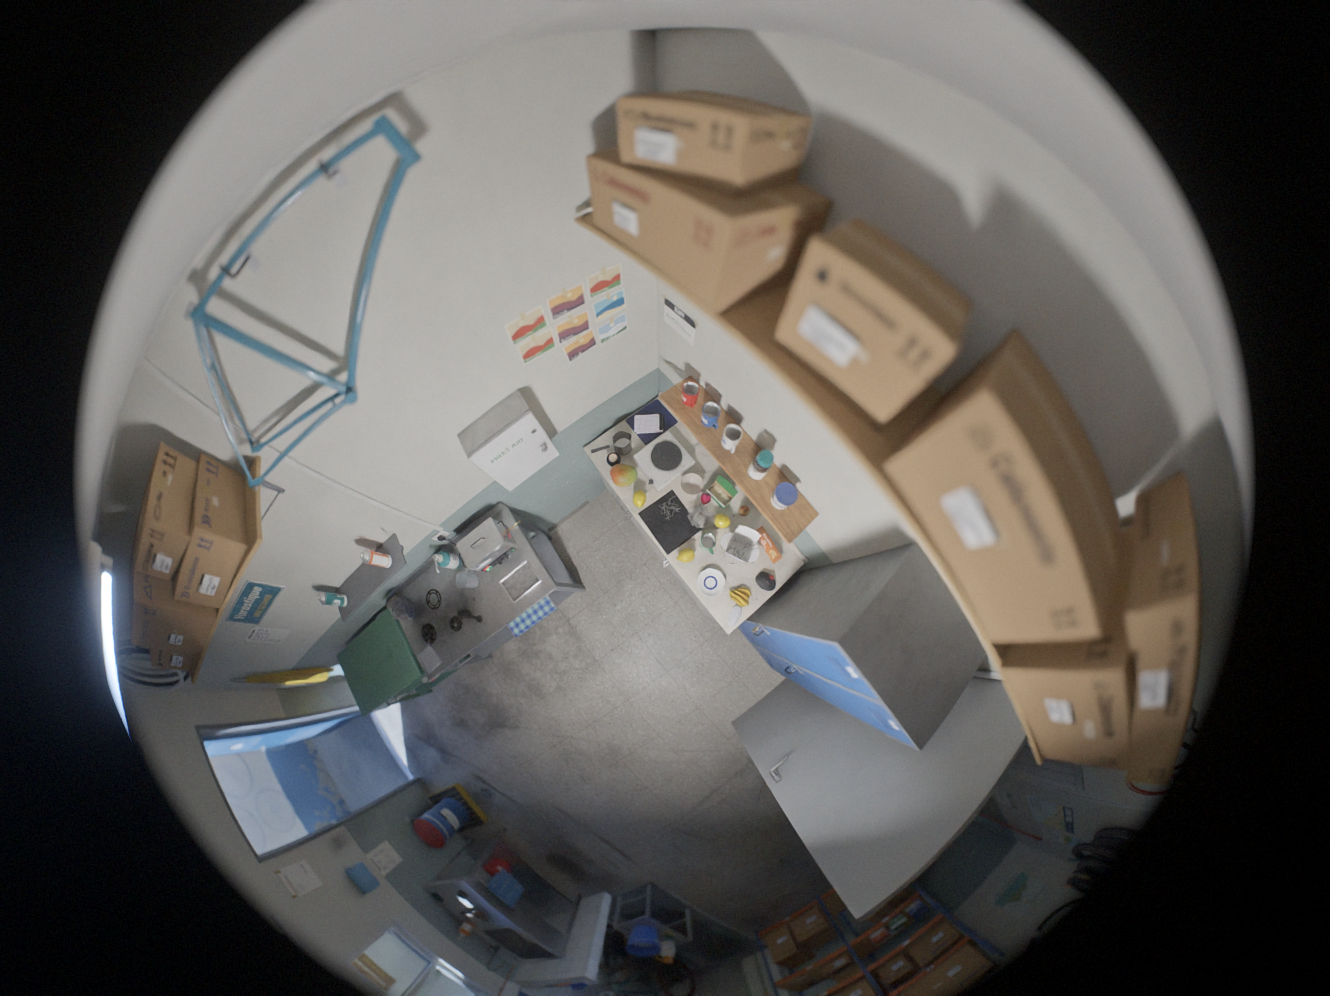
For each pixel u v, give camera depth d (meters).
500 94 0.356
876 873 0.374
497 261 0.771
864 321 0.407
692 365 1.523
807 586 1.506
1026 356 0.296
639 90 0.511
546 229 0.787
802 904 1.291
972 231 0.302
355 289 0.511
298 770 1.138
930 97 0.169
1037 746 0.265
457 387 1.031
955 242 0.346
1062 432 0.250
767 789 1.938
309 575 0.949
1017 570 0.299
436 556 1.537
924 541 0.467
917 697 0.717
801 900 1.323
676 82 0.470
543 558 2.457
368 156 0.285
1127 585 0.146
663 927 1.033
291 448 0.515
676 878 1.568
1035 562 0.264
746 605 1.673
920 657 0.764
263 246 0.223
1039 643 0.301
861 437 0.527
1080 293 0.177
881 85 0.212
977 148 0.181
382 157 0.312
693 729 2.167
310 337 0.484
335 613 1.260
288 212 0.226
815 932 0.852
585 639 2.416
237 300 0.236
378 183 0.357
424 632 1.555
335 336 0.549
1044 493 0.229
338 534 0.992
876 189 0.400
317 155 0.186
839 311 0.430
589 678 2.307
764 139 0.342
